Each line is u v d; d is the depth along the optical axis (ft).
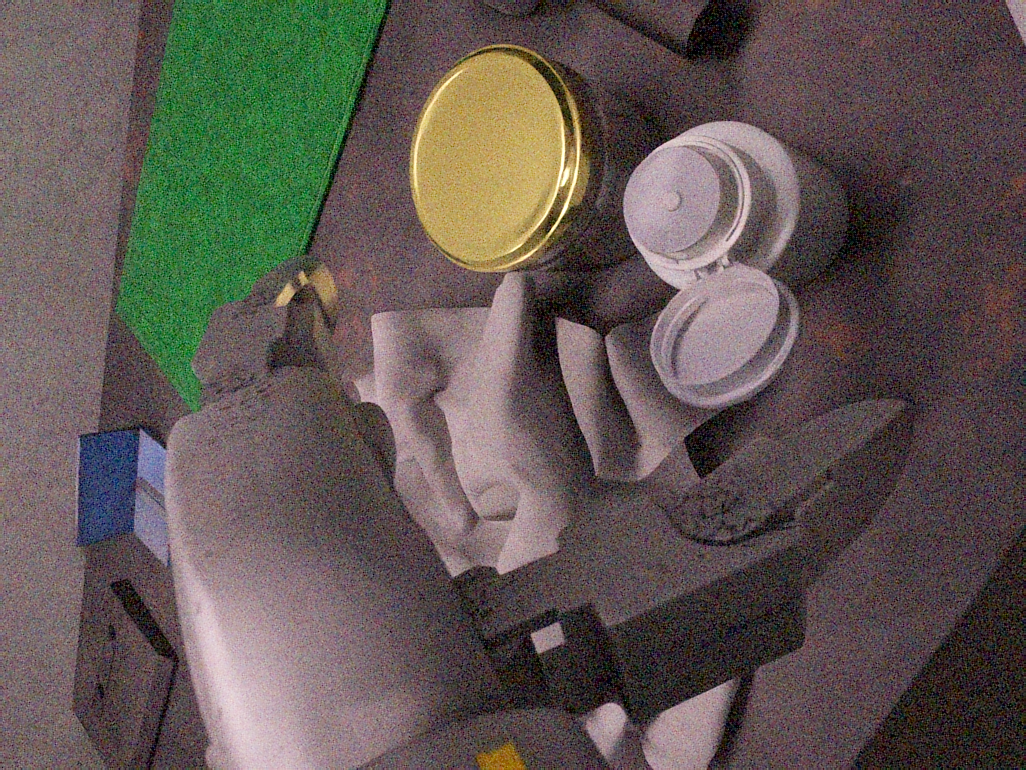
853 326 0.902
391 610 0.302
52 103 1.956
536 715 0.259
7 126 1.903
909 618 0.902
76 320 2.300
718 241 0.699
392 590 0.309
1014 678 3.027
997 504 0.828
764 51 0.928
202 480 0.356
